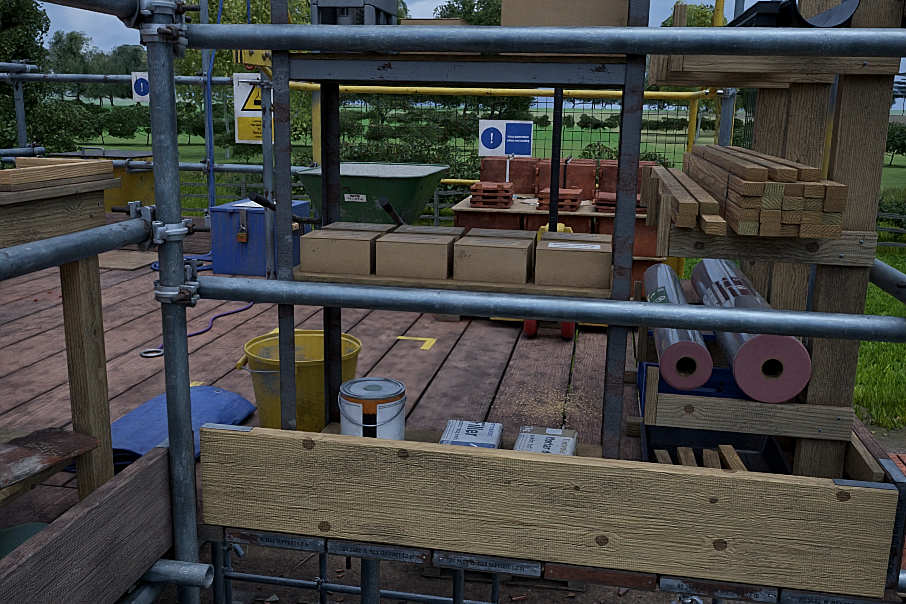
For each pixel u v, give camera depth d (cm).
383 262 173.9
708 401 183.0
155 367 293.7
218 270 456.8
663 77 216.9
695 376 188.1
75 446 166.1
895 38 142.0
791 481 160.6
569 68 156.0
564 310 161.6
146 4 155.5
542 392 276.8
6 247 144.2
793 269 223.6
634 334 352.3
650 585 169.7
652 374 183.9
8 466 156.0
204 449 180.8
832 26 155.6
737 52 147.5
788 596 165.2
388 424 188.6
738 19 189.9
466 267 171.2
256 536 183.1
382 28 156.8
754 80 213.3
